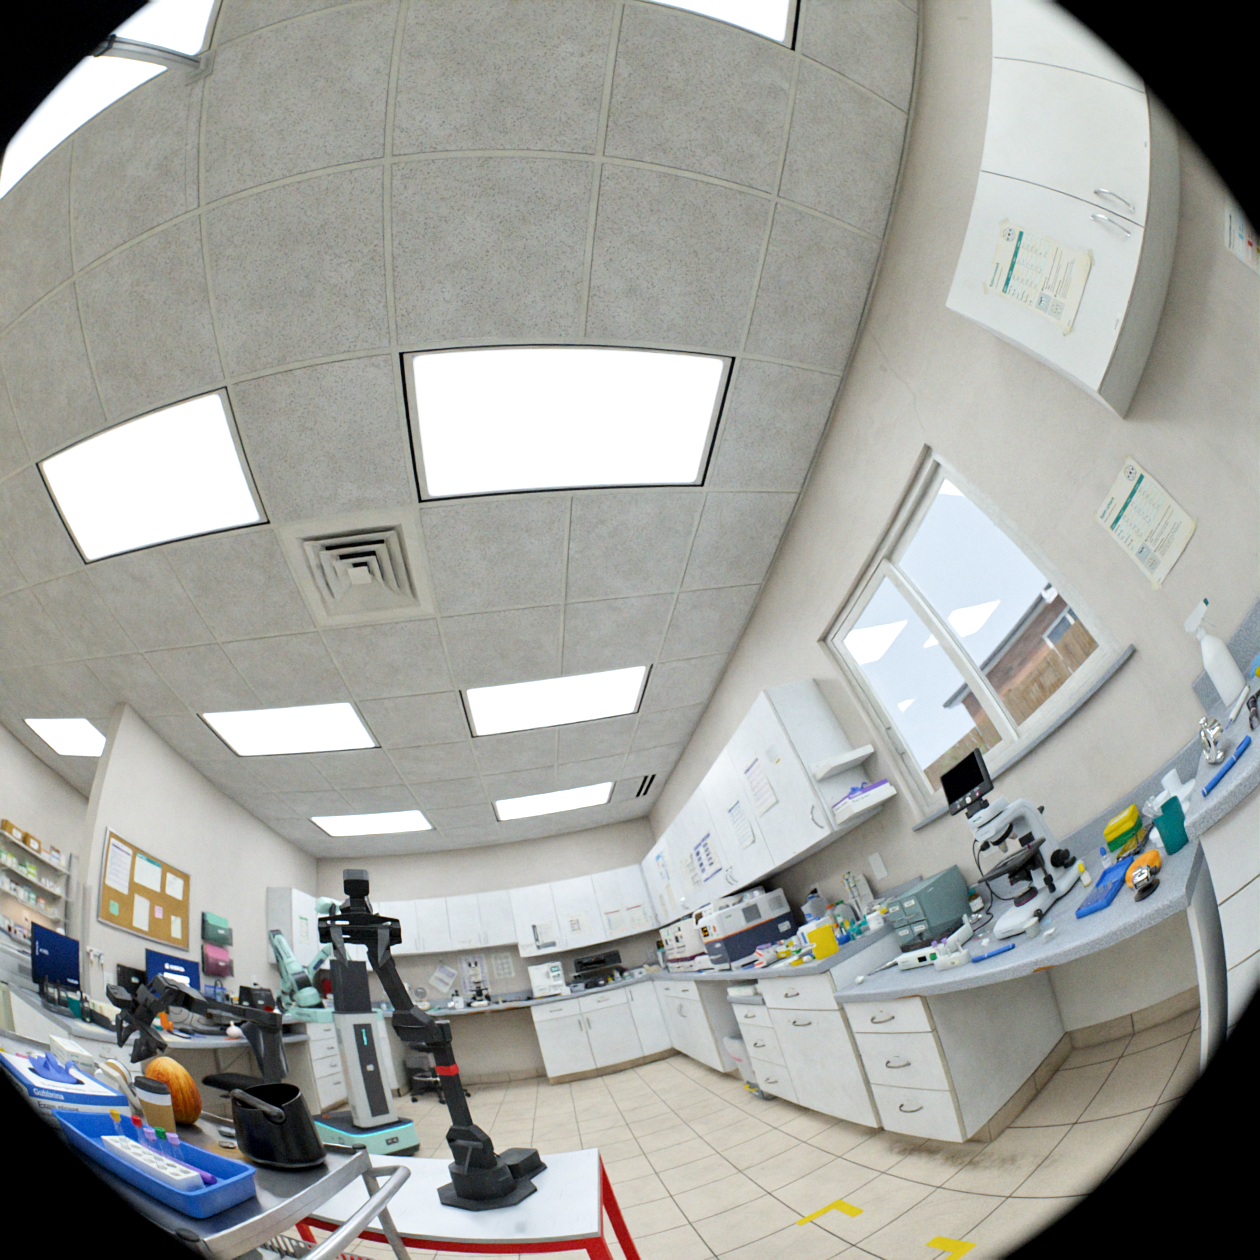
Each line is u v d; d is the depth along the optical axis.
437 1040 0.594
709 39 0.595
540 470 1.681
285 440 1.276
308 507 1.486
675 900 3.533
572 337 1.331
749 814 2.258
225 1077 1.031
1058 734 0.893
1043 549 0.935
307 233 0.835
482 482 1.653
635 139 0.869
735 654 2.936
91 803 1.331
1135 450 0.565
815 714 2.006
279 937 1.930
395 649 2.153
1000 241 0.581
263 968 2.429
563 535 1.924
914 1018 0.744
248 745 2.447
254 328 0.972
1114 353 0.428
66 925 1.395
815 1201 0.465
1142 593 0.611
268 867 3.171
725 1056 2.022
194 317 0.848
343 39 0.387
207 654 1.807
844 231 1.148
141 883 1.483
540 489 1.743
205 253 0.726
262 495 1.386
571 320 1.283
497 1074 2.970
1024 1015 0.607
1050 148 0.278
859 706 1.861
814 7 0.426
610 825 5.134
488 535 1.822
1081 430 0.726
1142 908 0.262
